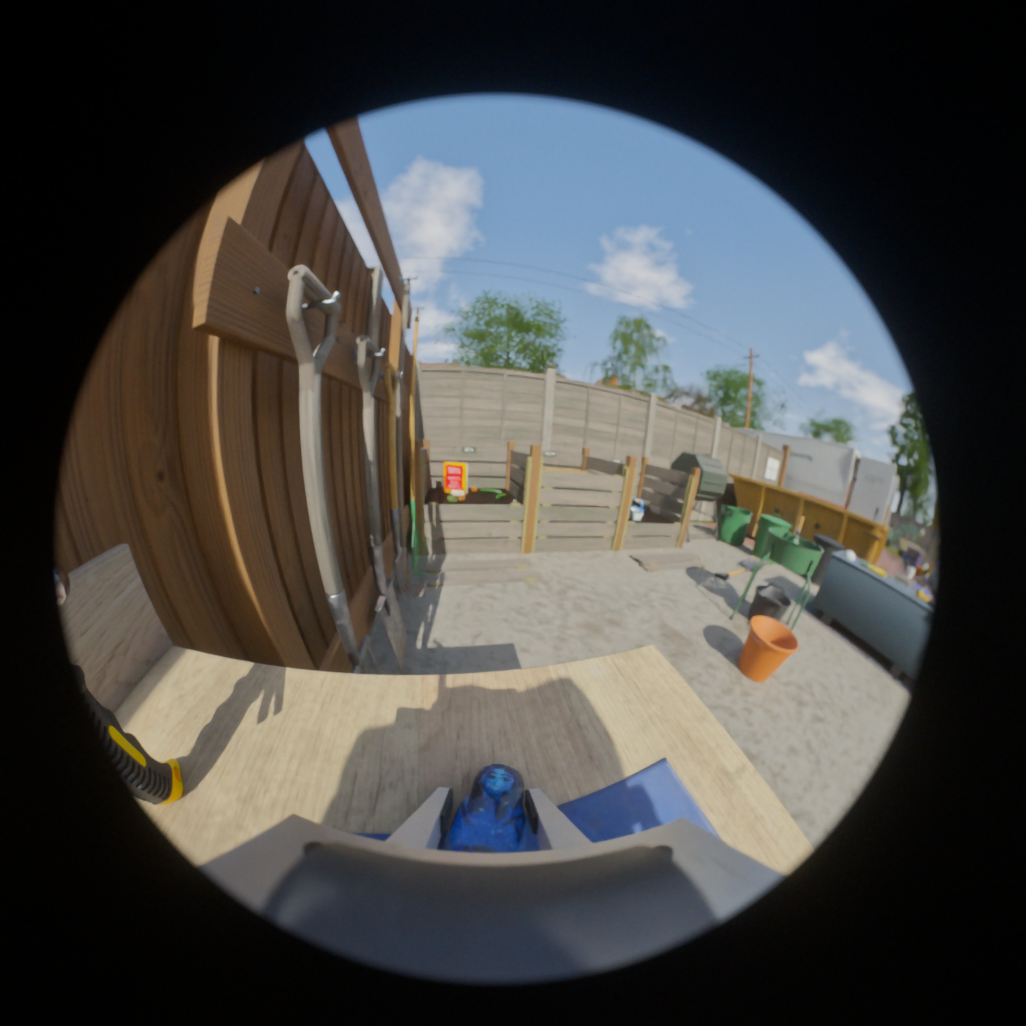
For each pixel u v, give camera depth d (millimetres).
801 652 1017
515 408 2963
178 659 139
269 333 221
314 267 414
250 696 141
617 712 169
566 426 3138
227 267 109
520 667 1170
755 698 831
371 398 587
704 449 3567
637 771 122
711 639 1284
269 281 179
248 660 368
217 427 194
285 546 545
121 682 74
